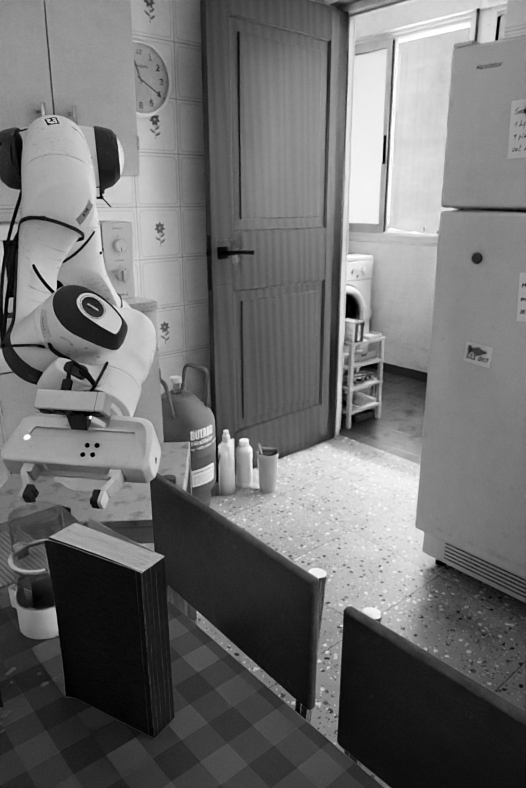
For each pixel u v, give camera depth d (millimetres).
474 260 1683
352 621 632
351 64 2774
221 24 2234
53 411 744
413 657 578
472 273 1708
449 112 1663
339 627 1818
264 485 2644
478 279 1698
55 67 1726
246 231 2536
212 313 2517
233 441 2636
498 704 517
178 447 1491
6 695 599
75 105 1746
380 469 2894
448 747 567
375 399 3572
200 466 2399
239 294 2598
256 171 2506
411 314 4280
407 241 4197
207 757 532
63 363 787
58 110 1760
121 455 750
